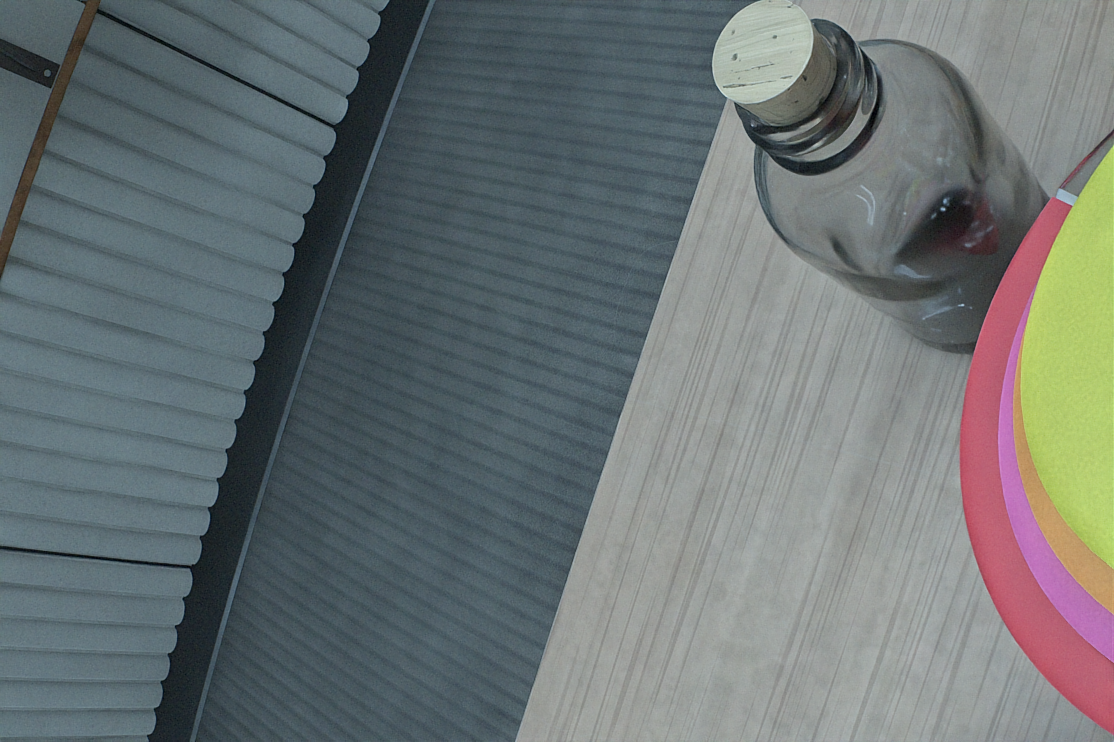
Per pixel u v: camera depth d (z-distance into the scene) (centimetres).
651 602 24.6
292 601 146.9
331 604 142.7
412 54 158.7
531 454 130.4
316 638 143.0
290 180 143.1
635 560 25.0
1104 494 8.6
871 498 22.5
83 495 127.1
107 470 129.0
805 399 23.8
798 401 23.8
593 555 25.7
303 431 152.9
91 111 116.2
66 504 124.7
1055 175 22.0
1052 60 22.5
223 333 139.3
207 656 153.5
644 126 132.6
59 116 114.2
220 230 135.2
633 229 129.9
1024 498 12.0
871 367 23.1
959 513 21.5
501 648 126.6
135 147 123.4
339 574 143.1
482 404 136.1
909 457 22.3
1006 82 22.9
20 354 115.6
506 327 136.8
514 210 140.6
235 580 154.3
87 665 131.3
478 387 137.1
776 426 24.0
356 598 140.5
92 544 128.9
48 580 124.4
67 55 111.8
